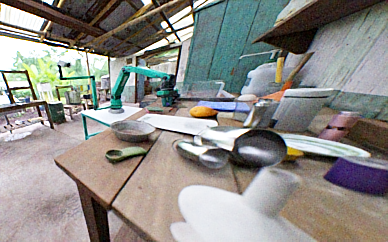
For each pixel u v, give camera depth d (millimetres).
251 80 728
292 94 286
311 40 601
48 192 867
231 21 884
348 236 111
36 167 1163
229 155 197
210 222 120
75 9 2165
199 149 198
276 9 752
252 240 99
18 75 24585
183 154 226
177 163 228
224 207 119
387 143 200
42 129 2283
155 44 4987
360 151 193
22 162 1269
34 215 715
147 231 130
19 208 767
